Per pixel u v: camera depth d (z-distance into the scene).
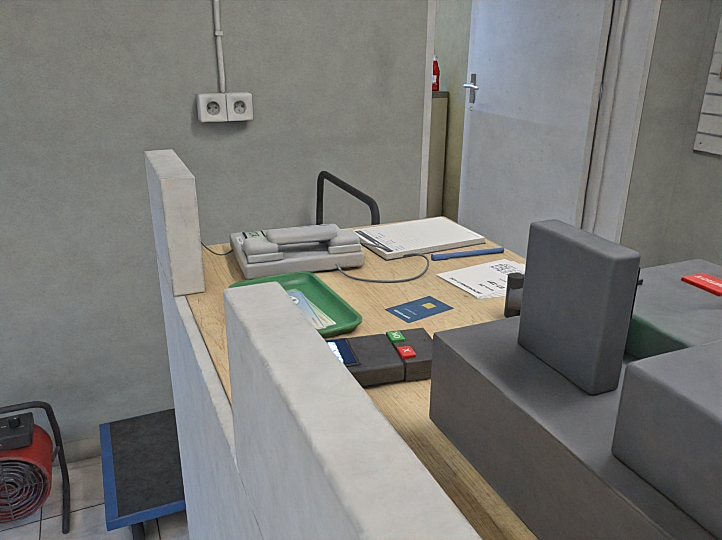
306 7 1.873
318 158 2.046
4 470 1.676
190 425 0.981
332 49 1.945
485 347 0.589
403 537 0.273
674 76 2.522
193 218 0.921
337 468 0.314
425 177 2.231
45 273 1.837
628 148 2.570
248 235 1.115
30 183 1.743
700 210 2.629
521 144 3.094
